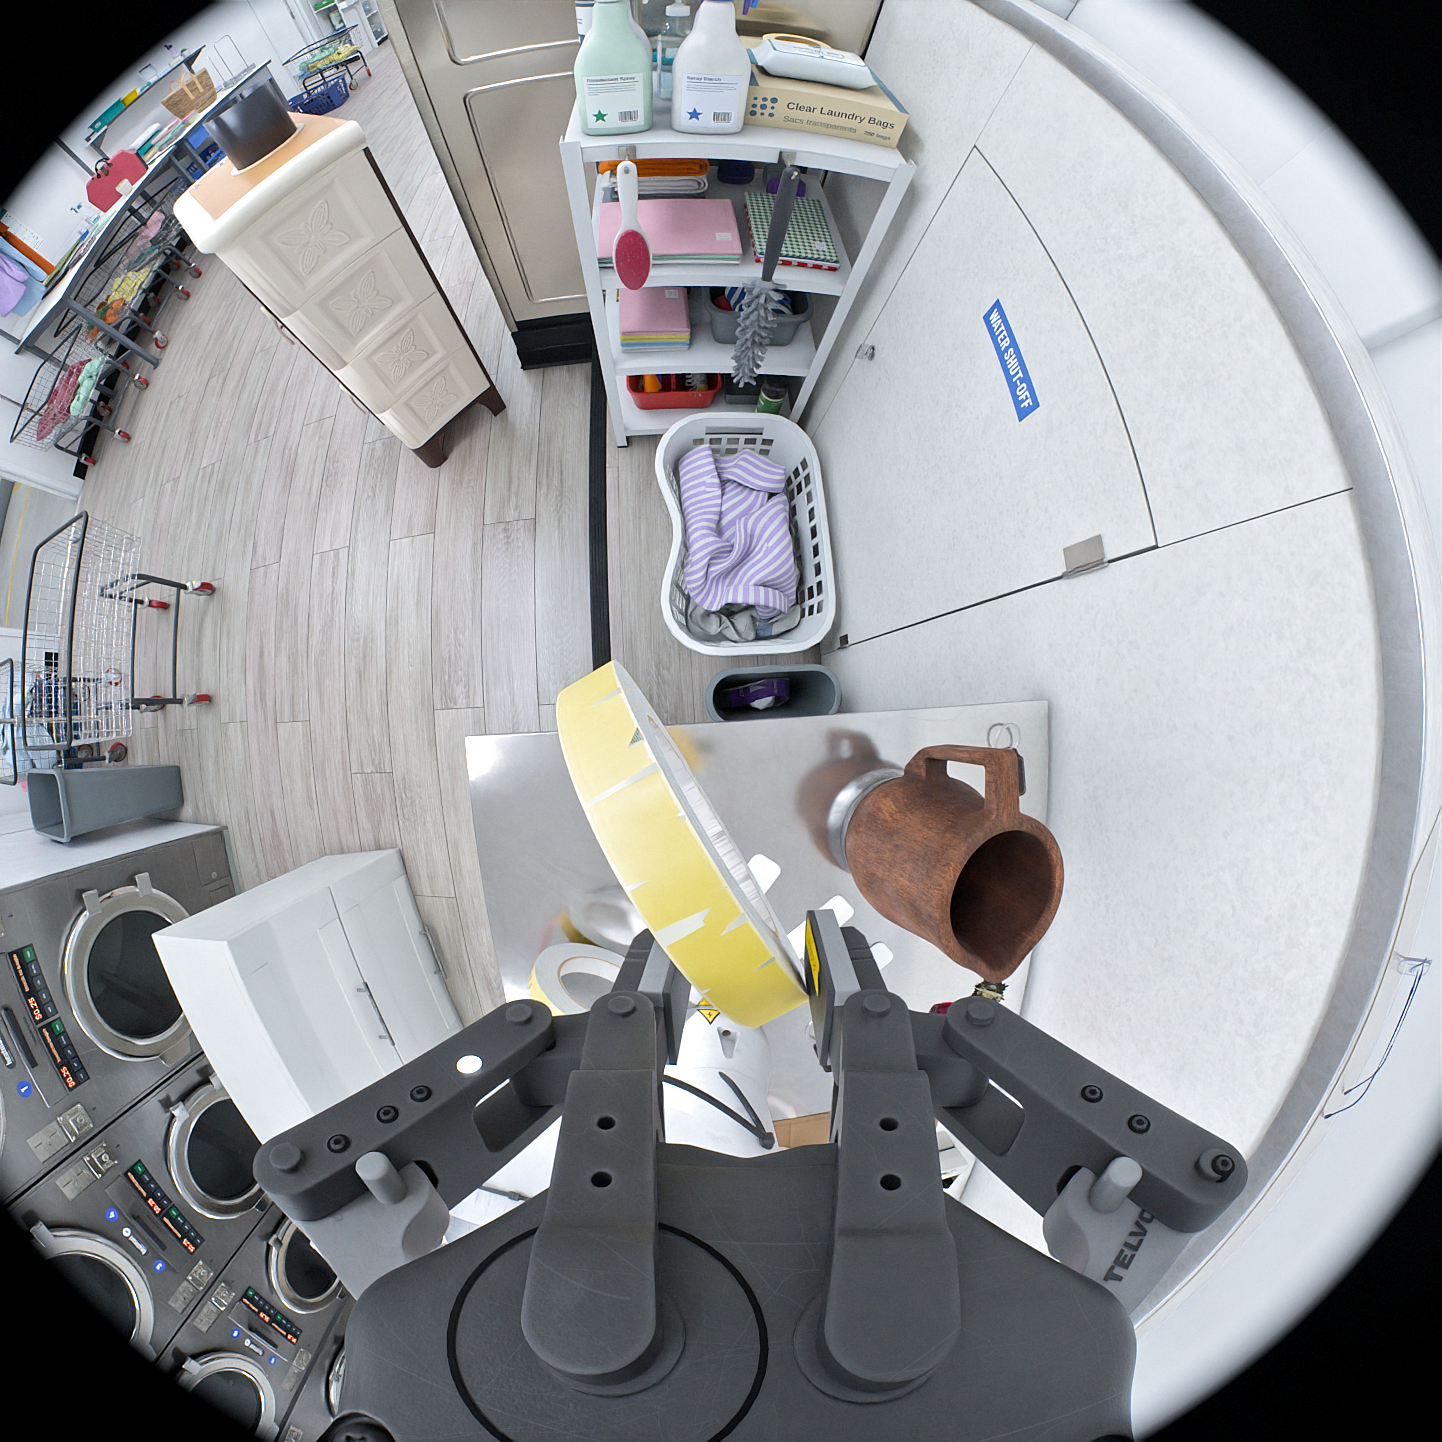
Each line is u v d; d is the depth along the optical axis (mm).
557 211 742
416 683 1345
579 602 1378
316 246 454
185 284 1171
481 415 1351
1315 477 119
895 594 799
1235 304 123
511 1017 69
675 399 1095
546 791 402
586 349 1310
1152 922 280
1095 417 304
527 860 400
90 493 1166
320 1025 749
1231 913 200
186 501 1251
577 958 369
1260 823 188
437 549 1347
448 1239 158
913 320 558
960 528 574
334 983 856
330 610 1321
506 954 399
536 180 633
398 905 1249
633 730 98
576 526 1376
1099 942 340
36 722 700
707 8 150
